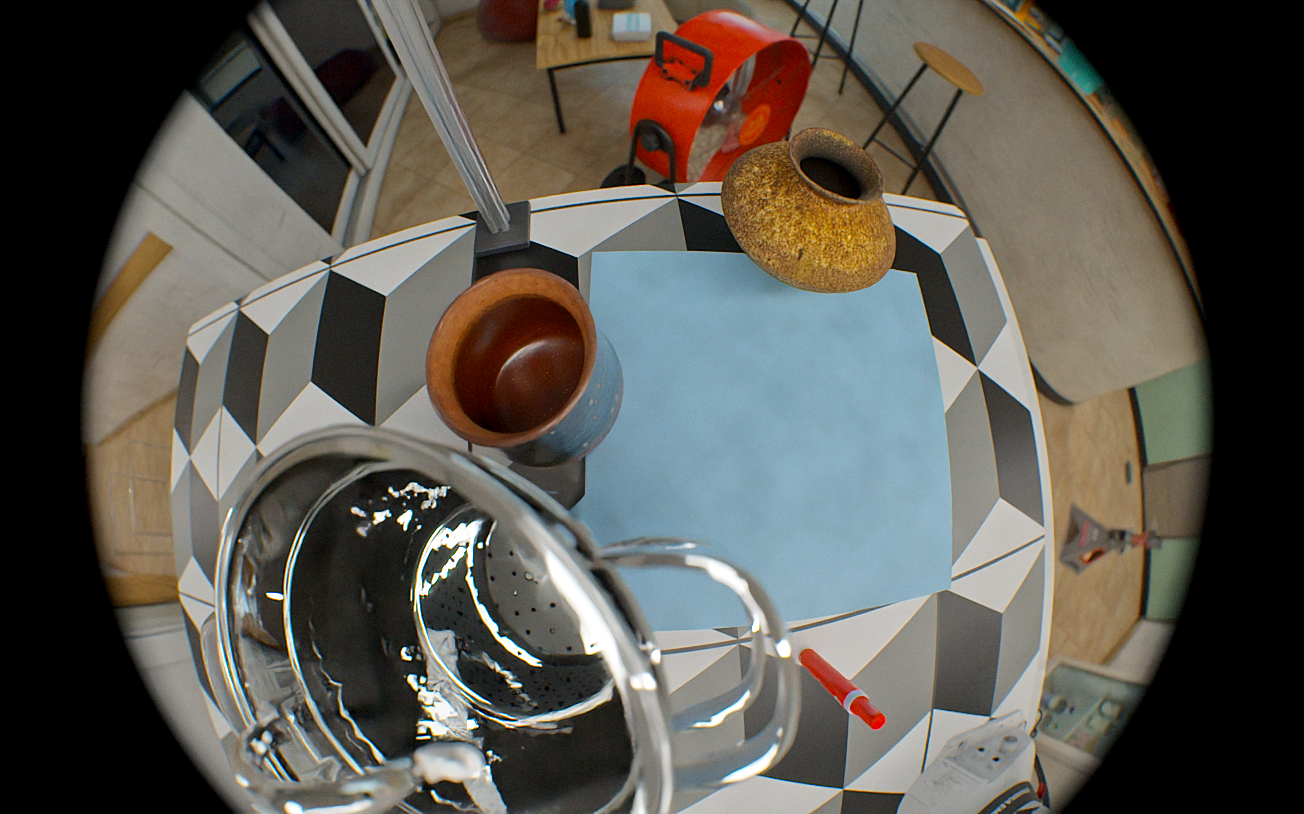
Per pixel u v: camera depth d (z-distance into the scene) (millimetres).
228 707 102
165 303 698
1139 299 580
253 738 58
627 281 367
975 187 1212
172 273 617
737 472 335
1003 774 191
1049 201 838
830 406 346
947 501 329
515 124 1537
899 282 373
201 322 375
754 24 723
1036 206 914
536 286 256
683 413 344
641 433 341
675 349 355
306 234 993
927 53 771
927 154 1113
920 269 382
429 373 238
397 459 120
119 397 925
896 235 390
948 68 761
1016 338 373
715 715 156
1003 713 278
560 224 385
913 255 386
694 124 846
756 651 150
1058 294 952
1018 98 743
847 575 318
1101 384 964
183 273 655
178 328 858
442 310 367
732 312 362
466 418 246
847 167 256
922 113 1330
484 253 372
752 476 334
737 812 272
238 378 355
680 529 326
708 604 314
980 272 386
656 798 96
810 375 351
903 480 333
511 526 115
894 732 286
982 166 1118
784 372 352
